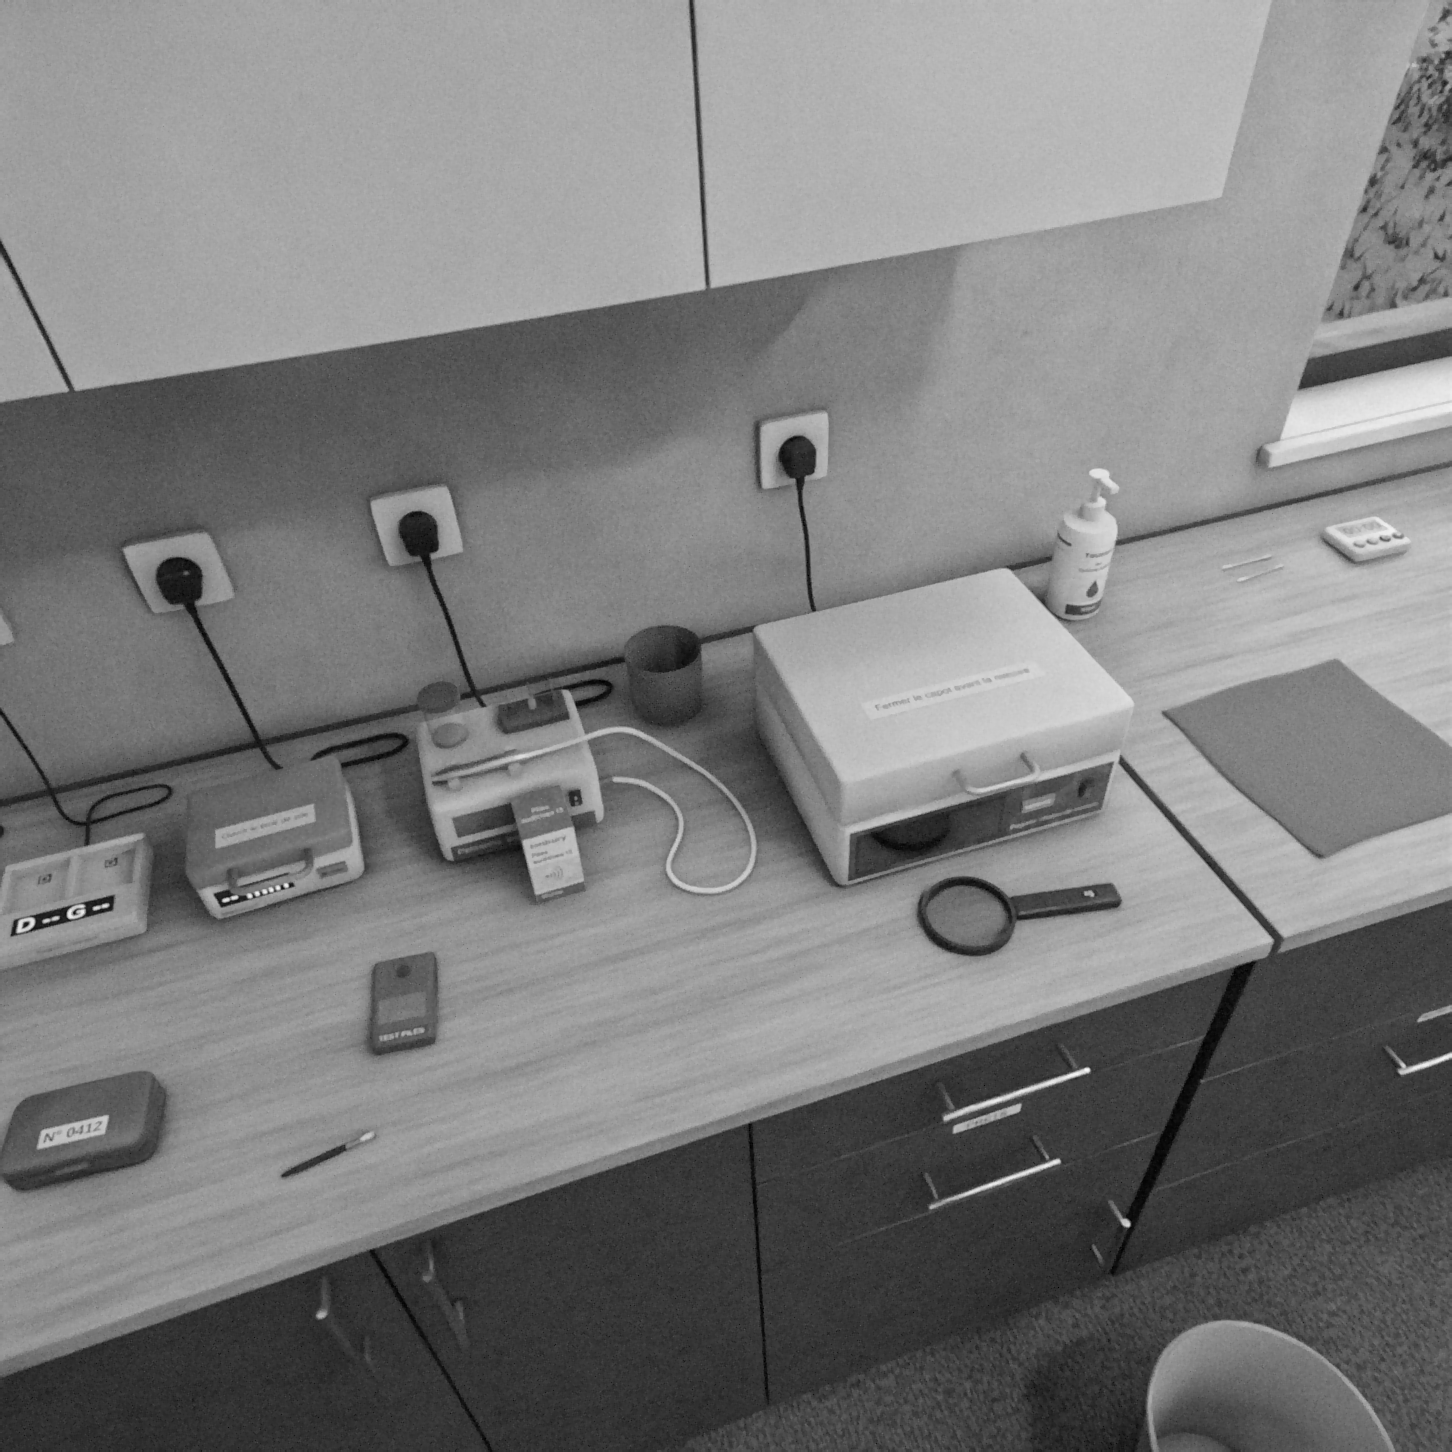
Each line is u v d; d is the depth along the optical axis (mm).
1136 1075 1157
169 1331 886
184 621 1165
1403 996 1236
